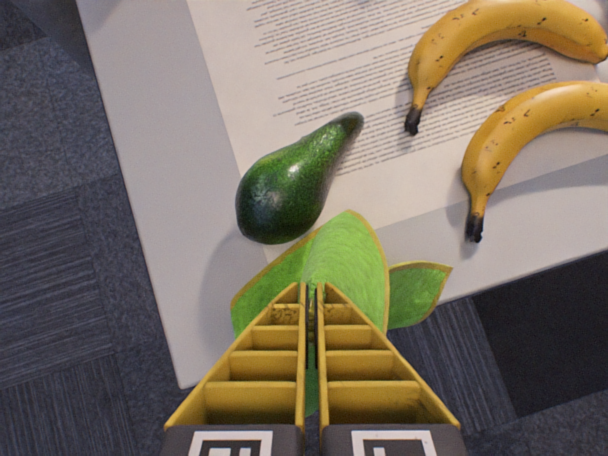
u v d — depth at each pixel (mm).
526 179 337
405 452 95
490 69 351
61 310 1230
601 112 310
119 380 1198
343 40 357
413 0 361
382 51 355
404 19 359
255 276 329
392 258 331
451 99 348
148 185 344
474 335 1193
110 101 355
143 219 341
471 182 319
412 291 310
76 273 1244
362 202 337
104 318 1224
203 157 347
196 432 100
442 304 328
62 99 1323
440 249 331
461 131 344
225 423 120
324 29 359
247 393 115
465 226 334
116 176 1283
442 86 350
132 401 1189
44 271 1247
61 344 1216
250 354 127
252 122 349
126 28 365
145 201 343
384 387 114
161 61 360
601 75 348
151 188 344
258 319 143
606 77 348
